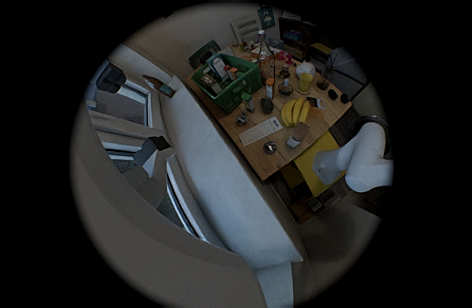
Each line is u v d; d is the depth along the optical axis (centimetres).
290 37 57.4
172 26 27.3
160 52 45.7
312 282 15.0
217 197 28.1
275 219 21.3
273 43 62.3
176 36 38.9
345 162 22.9
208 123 31.1
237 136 52.4
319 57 63.9
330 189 80.0
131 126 21.0
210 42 56.9
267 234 21.5
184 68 76.7
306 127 28.0
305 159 48.7
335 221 48.9
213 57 39.4
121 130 17.2
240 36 61.9
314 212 78.9
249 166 62.0
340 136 76.5
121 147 18.0
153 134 28.8
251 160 48.7
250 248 22.8
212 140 29.9
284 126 43.0
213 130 30.1
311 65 26.7
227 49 59.9
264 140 46.7
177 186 28.5
